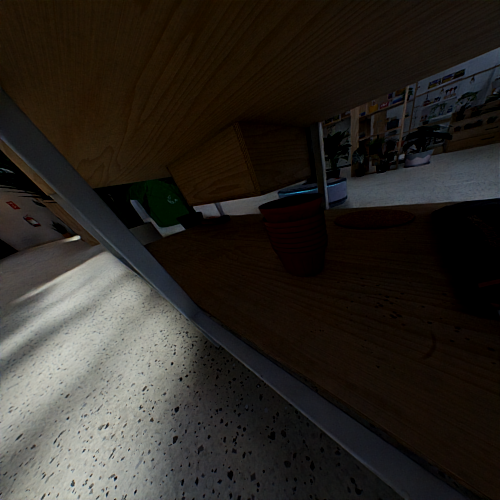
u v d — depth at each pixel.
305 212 0.233
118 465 0.239
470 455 0.106
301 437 0.224
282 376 0.185
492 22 0.246
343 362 0.171
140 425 0.278
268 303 0.276
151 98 0.225
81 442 0.275
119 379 0.364
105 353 0.443
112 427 0.284
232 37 0.163
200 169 0.568
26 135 0.152
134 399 0.318
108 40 0.137
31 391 0.387
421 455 0.114
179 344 0.414
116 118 0.251
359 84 0.347
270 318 0.246
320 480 0.190
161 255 0.674
